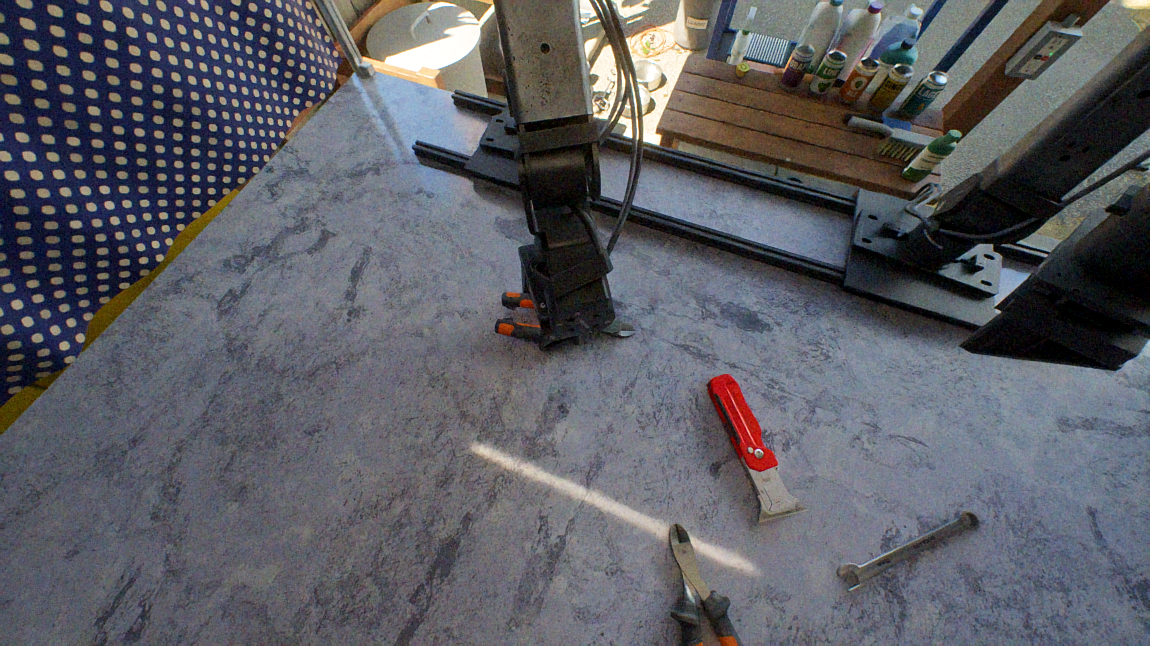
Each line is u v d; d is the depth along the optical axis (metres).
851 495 0.467
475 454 0.492
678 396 0.519
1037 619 0.417
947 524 0.448
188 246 0.631
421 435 0.502
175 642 0.419
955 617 0.419
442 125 0.738
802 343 0.550
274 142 0.713
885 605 0.423
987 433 0.497
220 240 0.635
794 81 1.303
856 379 0.528
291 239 0.631
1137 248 0.255
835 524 0.455
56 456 0.501
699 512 0.462
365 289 0.591
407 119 0.746
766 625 0.417
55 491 0.481
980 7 2.275
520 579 0.437
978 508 0.460
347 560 0.447
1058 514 0.457
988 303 0.543
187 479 0.485
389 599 0.431
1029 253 0.583
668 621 0.420
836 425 0.501
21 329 0.502
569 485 0.476
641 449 0.492
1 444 0.508
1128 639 0.410
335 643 0.416
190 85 0.571
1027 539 0.447
